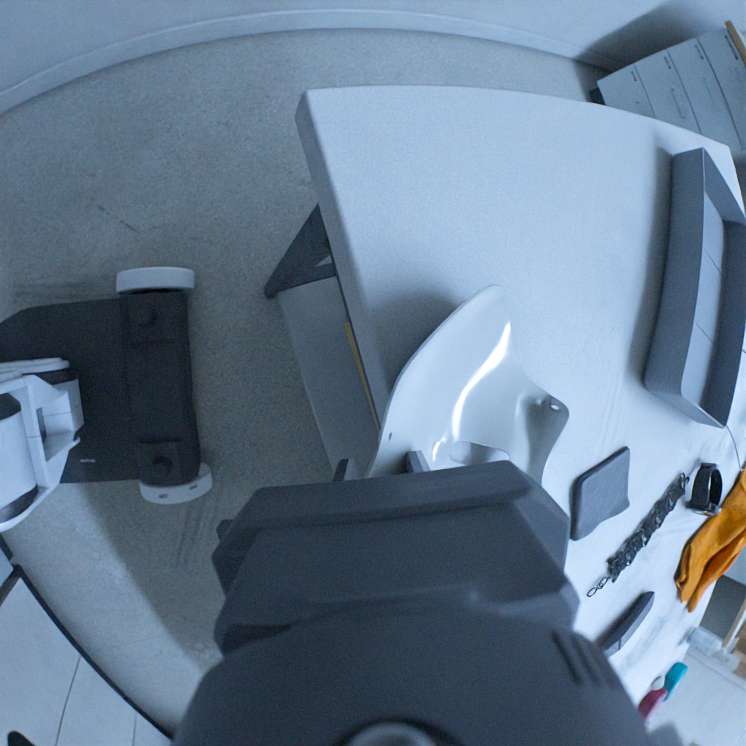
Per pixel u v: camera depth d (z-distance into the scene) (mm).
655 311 272
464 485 111
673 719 1474
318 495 118
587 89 1308
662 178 261
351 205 178
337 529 101
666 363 250
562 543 104
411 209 188
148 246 901
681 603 423
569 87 1271
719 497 345
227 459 1055
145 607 1023
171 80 826
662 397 272
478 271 206
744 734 861
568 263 229
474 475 116
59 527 905
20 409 370
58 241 810
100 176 819
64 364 633
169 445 799
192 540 1051
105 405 775
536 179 212
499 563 76
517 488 103
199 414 1012
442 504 103
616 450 276
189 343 913
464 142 192
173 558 1038
